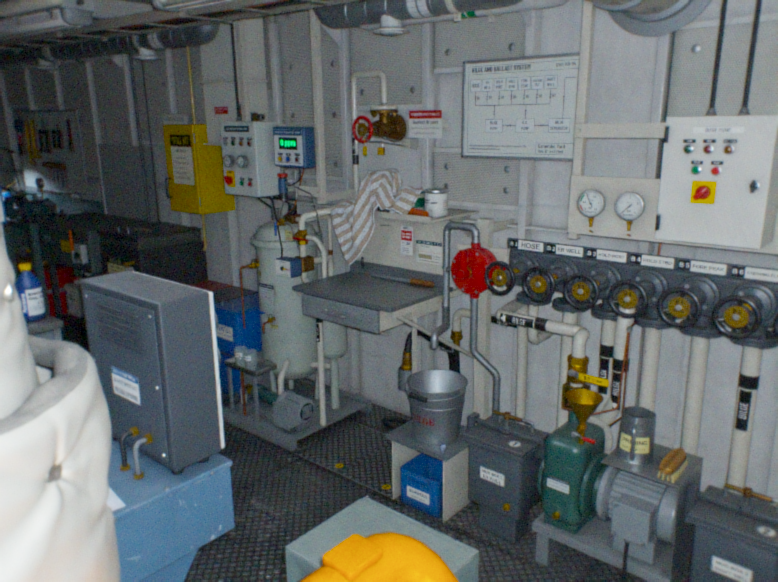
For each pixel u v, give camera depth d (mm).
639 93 2656
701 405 2451
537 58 2811
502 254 2895
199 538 1596
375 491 3071
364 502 1320
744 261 2534
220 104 3913
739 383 2342
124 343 1555
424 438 2870
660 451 2376
